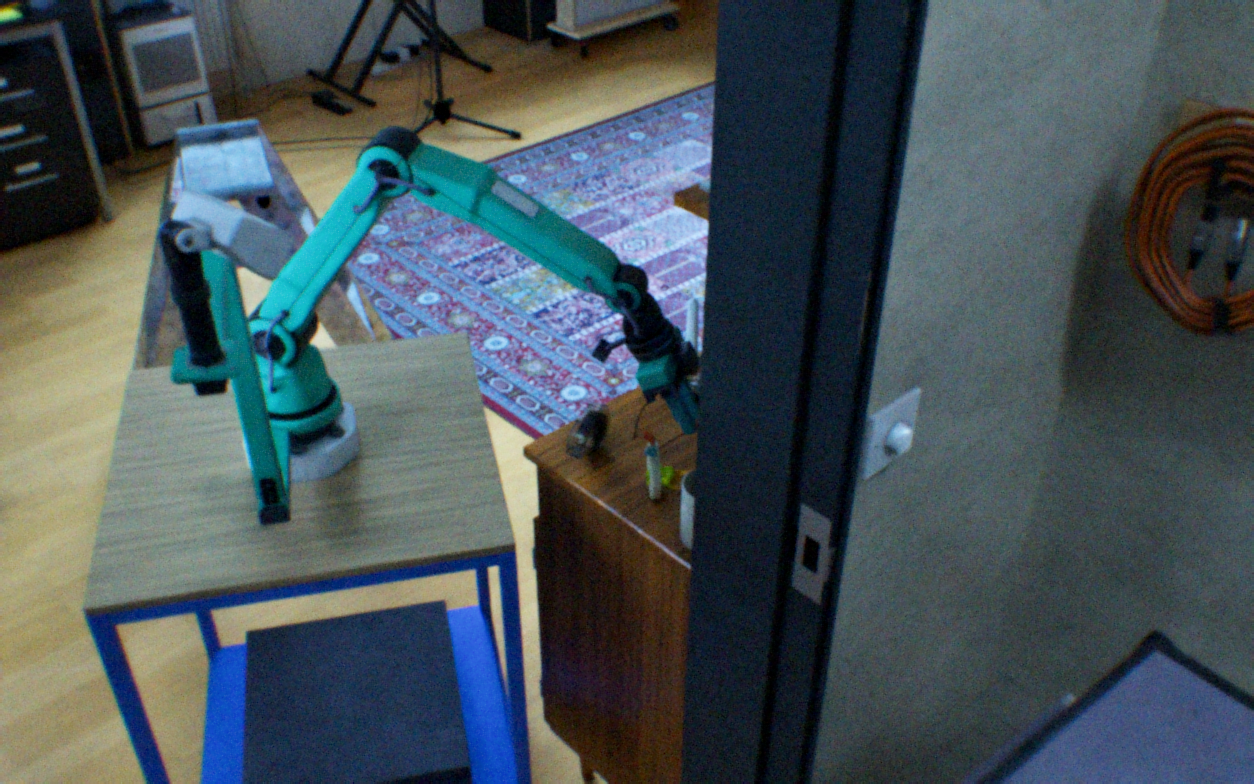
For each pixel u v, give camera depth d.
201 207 1.070
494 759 2.170
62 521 2.929
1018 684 1.931
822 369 1.242
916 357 1.288
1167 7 1.333
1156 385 1.530
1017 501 1.707
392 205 4.350
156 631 2.630
